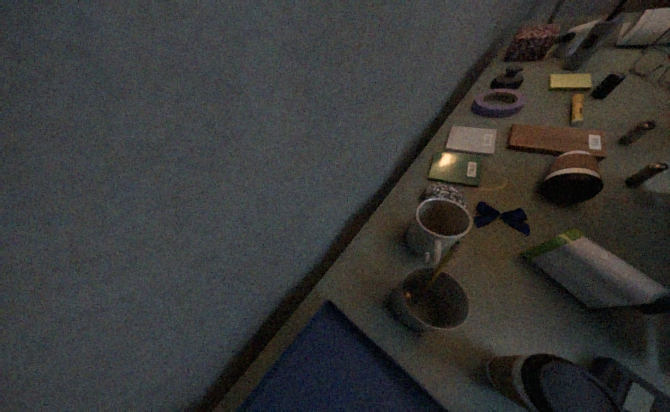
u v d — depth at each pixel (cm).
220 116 13.6
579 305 26.2
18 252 9.5
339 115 23.5
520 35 57.8
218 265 20.9
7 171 8.1
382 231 41.0
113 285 13.8
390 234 40.2
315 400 28.3
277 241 27.3
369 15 19.0
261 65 13.9
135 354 18.4
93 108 9.1
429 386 26.0
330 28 16.5
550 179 33.1
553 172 33.8
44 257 10.3
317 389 29.0
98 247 12.0
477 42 54.0
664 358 21.6
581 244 24.6
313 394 28.7
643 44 48.9
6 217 8.7
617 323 24.2
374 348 29.9
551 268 27.9
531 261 30.7
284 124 18.1
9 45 6.8
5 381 11.7
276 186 21.5
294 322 35.7
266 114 16.2
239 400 31.1
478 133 47.6
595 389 16.2
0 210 8.5
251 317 33.4
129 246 13.3
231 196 17.7
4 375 11.5
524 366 18.7
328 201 32.9
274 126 17.4
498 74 59.6
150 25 9.1
